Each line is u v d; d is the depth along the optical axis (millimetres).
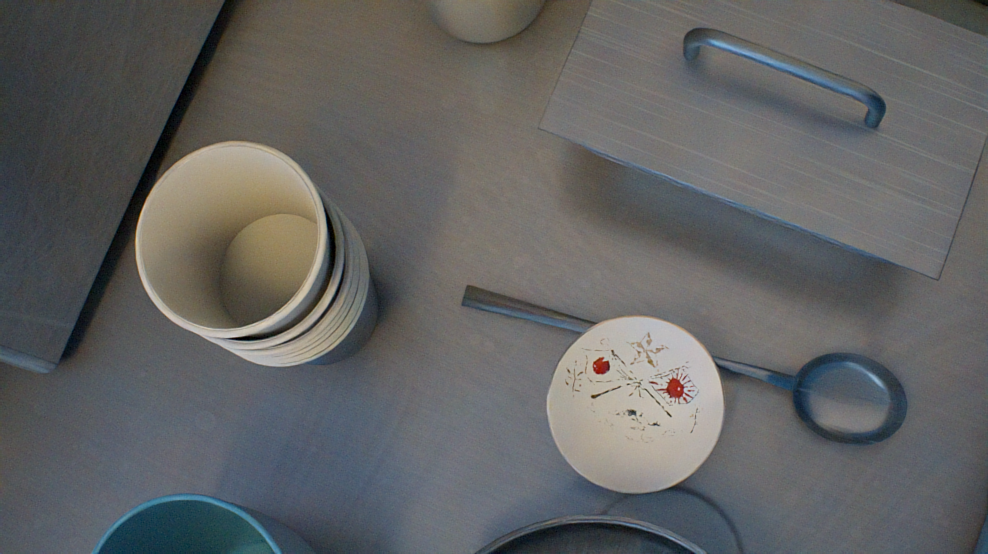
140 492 607
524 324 614
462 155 633
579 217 623
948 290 606
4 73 477
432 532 596
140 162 613
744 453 596
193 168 493
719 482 594
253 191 529
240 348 501
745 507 591
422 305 619
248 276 549
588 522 532
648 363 590
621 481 570
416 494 600
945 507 585
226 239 549
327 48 648
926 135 553
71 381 621
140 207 637
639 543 567
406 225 627
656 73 566
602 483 566
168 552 551
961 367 598
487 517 596
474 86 640
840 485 590
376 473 603
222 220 537
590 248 620
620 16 572
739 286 612
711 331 608
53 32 500
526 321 614
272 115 643
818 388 598
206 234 532
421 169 632
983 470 588
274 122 642
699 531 590
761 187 553
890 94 558
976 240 610
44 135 521
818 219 548
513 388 608
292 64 648
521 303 610
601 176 627
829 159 554
